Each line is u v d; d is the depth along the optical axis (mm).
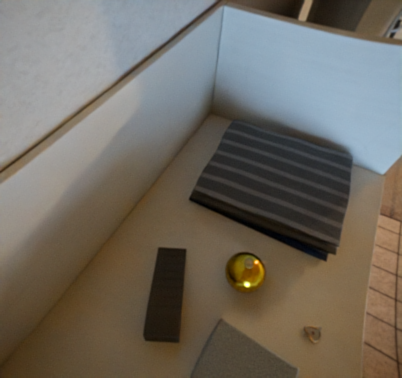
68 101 263
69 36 238
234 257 368
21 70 214
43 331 345
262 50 469
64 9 227
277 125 556
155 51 355
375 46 401
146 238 424
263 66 487
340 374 339
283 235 422
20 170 232
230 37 477
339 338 360
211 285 388
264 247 427
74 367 326
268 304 378
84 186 316
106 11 262
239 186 454
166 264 390
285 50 453
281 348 349
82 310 360
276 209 431
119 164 363
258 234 440
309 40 428
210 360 317
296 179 472
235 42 479
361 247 438
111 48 285
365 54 411
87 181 317
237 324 361
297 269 410
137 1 293
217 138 563
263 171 477
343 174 487
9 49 203
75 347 337
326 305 382
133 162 393
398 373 1950
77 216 328
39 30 215
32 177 246
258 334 356
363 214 475
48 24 220
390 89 429
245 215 432
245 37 466
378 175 530
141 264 400
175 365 331
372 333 2059
